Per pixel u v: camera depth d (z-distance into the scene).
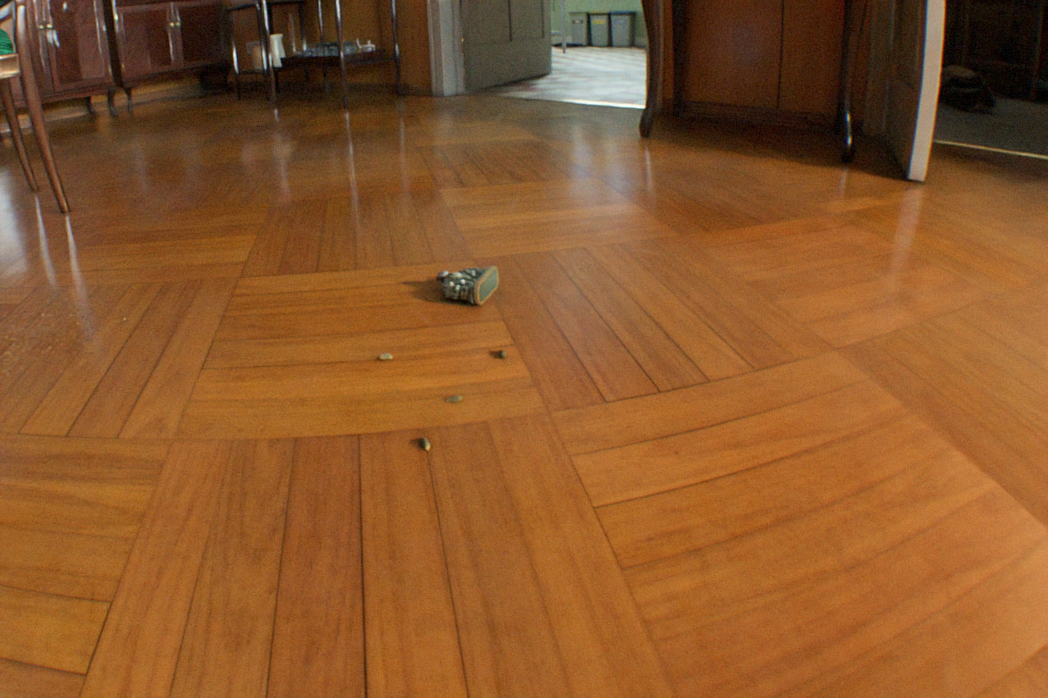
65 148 2.248
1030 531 0.222
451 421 0.522
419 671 0.278
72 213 1.298
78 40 2.946
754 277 0.714
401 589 0.343
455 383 0.581
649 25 1.503
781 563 0.297
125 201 1.364
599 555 0.347
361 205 1.193
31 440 0.503
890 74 1.338
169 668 0.280
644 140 1.569
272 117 2.487
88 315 0.777
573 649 0.278
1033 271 0.546
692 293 0.700
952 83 1.843
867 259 0.704
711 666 0.241
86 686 0.258
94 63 3.045
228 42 3.870
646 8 1.487
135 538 0.390
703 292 0.698
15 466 0.463
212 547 0.385
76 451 0.492
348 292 0.811
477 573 0.349
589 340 0.629
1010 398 0.353
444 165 1.457
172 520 0.412
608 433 0.474
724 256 0.792
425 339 0.672
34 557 0.359
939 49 0.883
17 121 1.474
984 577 0.212
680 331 0.618
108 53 3.119
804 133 1.529
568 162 1.395
